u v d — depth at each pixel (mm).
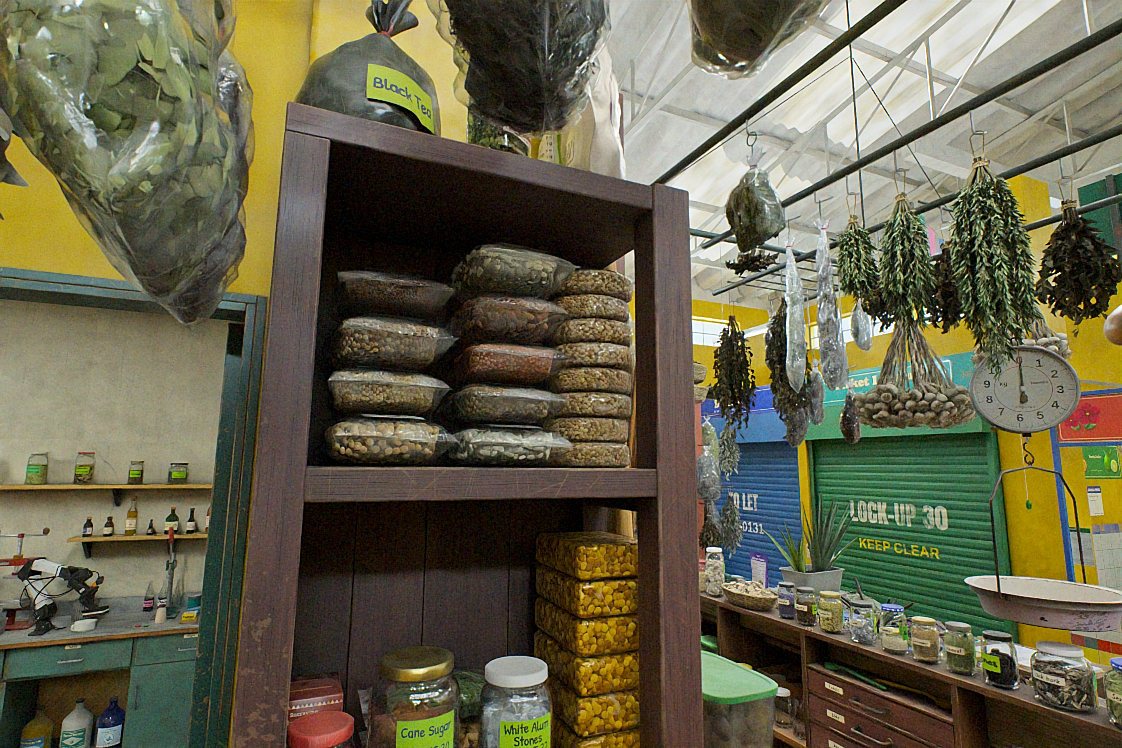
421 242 916
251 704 527
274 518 554
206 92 330
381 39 737
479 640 887
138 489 4138
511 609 913
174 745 3563
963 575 5056
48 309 4070
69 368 4073
